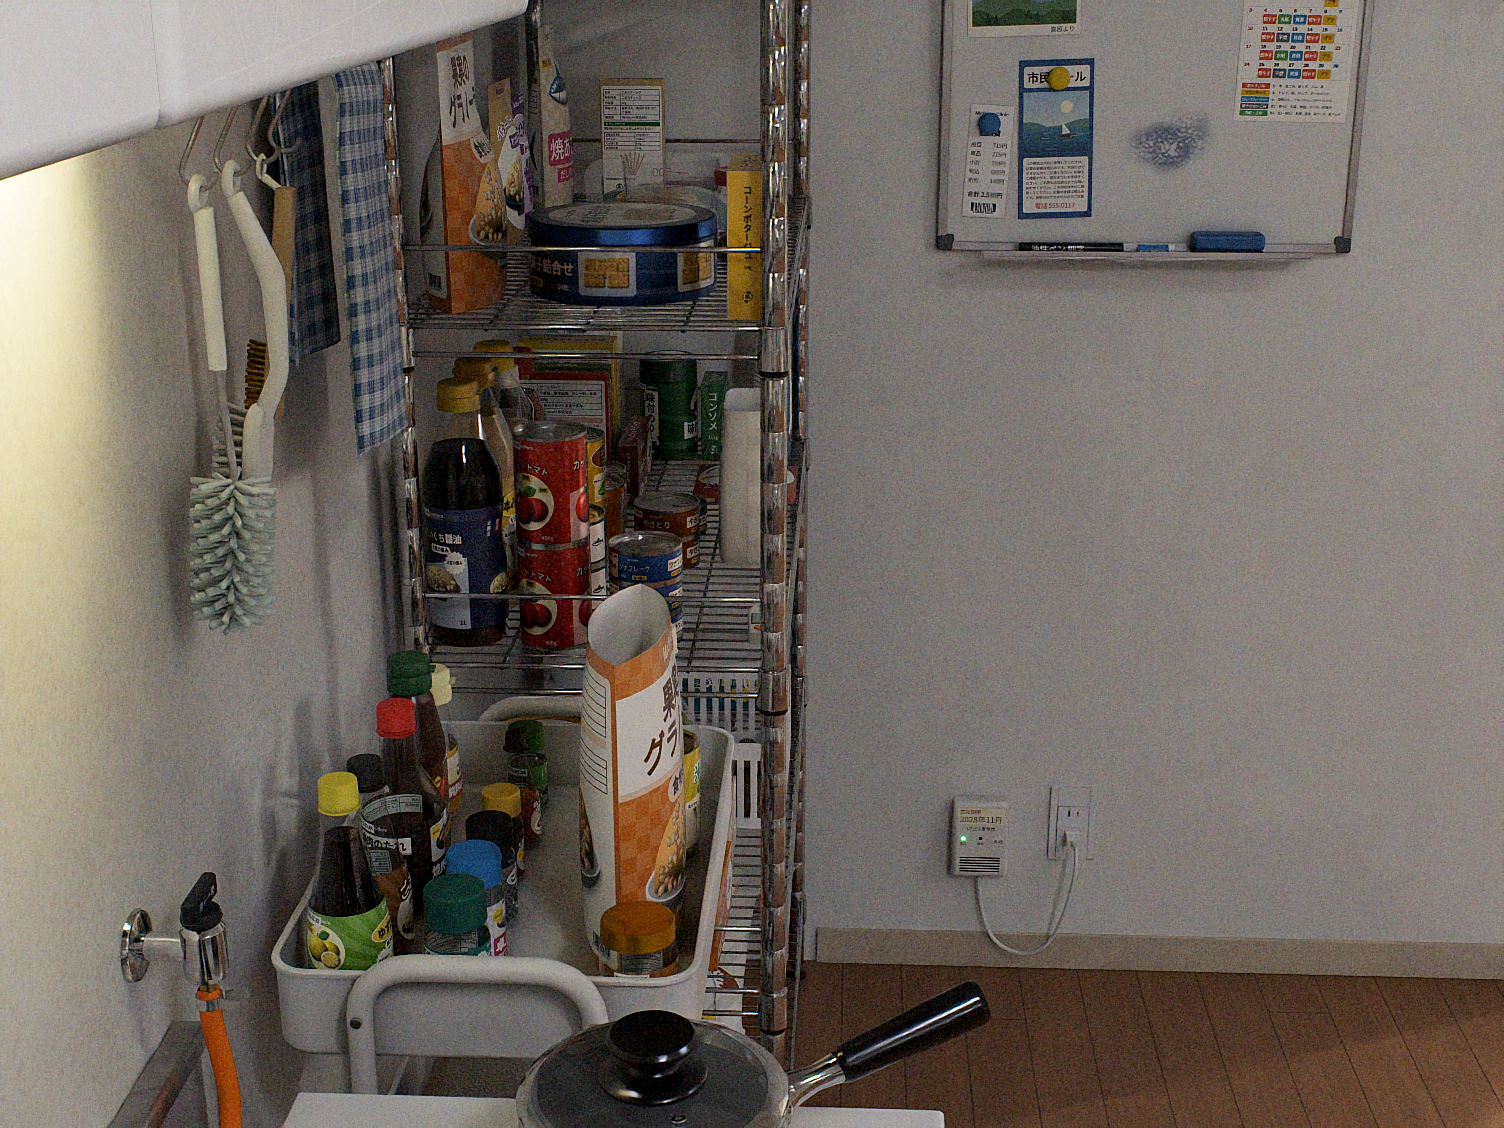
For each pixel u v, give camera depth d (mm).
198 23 251
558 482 1884
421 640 1896
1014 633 2843
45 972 1105
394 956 1372
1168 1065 2757
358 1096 1311
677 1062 1132
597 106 2630
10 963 1059
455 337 2221
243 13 269
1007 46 2567
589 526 1933
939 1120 1285
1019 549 2801
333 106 1688
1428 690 2839
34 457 1080
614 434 2503
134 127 231
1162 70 2567
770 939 1979
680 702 1530
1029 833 2945
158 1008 1289
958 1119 2635
